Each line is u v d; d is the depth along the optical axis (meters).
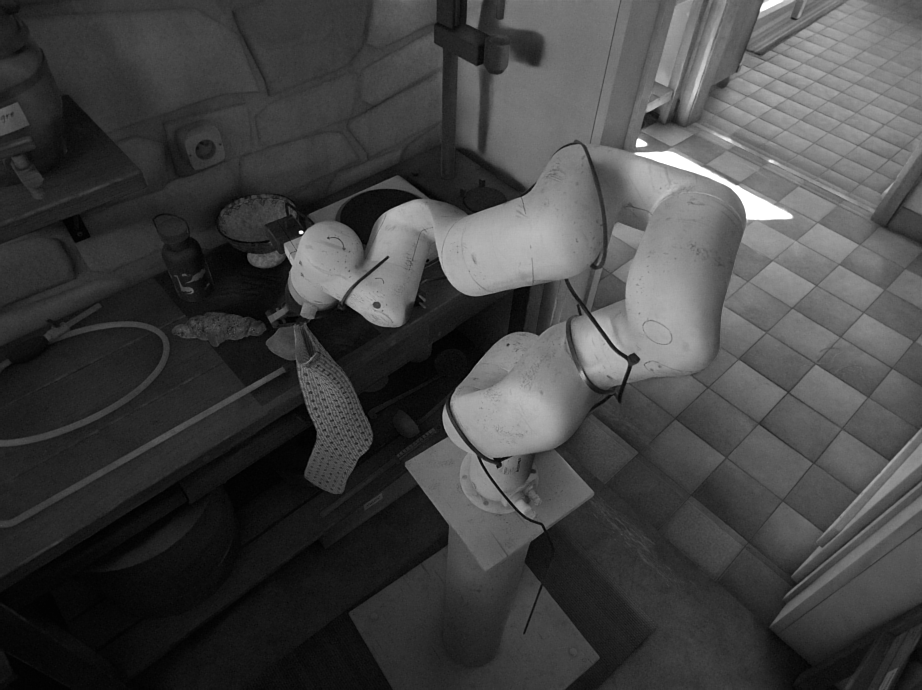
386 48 1.369
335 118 1.377
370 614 1.669
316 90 1.304
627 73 1.229
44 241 1.106
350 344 1.179
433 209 0.692
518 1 1.290
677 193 0.579
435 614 1.675
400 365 1.352
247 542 1.553
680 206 0.565
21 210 0.797
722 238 0.543
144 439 1.032
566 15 1.220
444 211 0.683
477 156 1.638
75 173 0.852
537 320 1.801
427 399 1.850
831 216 2.916
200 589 1.403
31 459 1.001
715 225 0.547
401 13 1.334
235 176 1.298
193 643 1.625
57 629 1.133
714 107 3.541
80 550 1.009
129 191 0.866
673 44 3.216
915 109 3.609
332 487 1.350
